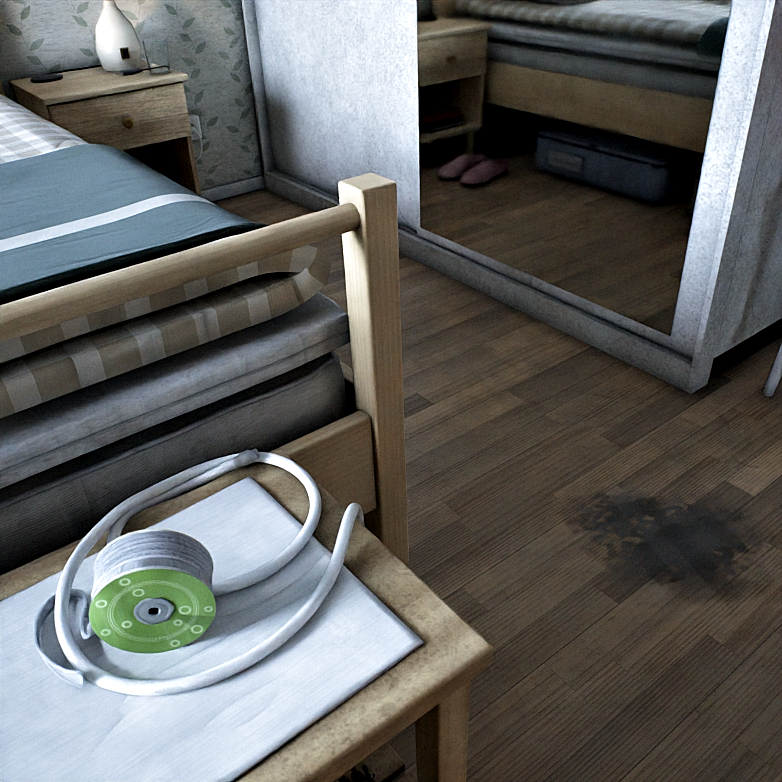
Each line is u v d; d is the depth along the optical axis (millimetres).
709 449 1555
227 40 2743
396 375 982
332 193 2767
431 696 609
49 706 602
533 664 1140
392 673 621
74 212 1085
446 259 2282
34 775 553
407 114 2246
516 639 1179
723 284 1594
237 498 806
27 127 1583
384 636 648
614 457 1546
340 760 564
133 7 2501
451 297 2184
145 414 833
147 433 878
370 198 834
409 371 1855
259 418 941
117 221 1044
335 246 2537
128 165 1265
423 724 695
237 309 880
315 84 2584
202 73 2739
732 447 1557
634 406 1694
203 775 549
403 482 1088
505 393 1758
